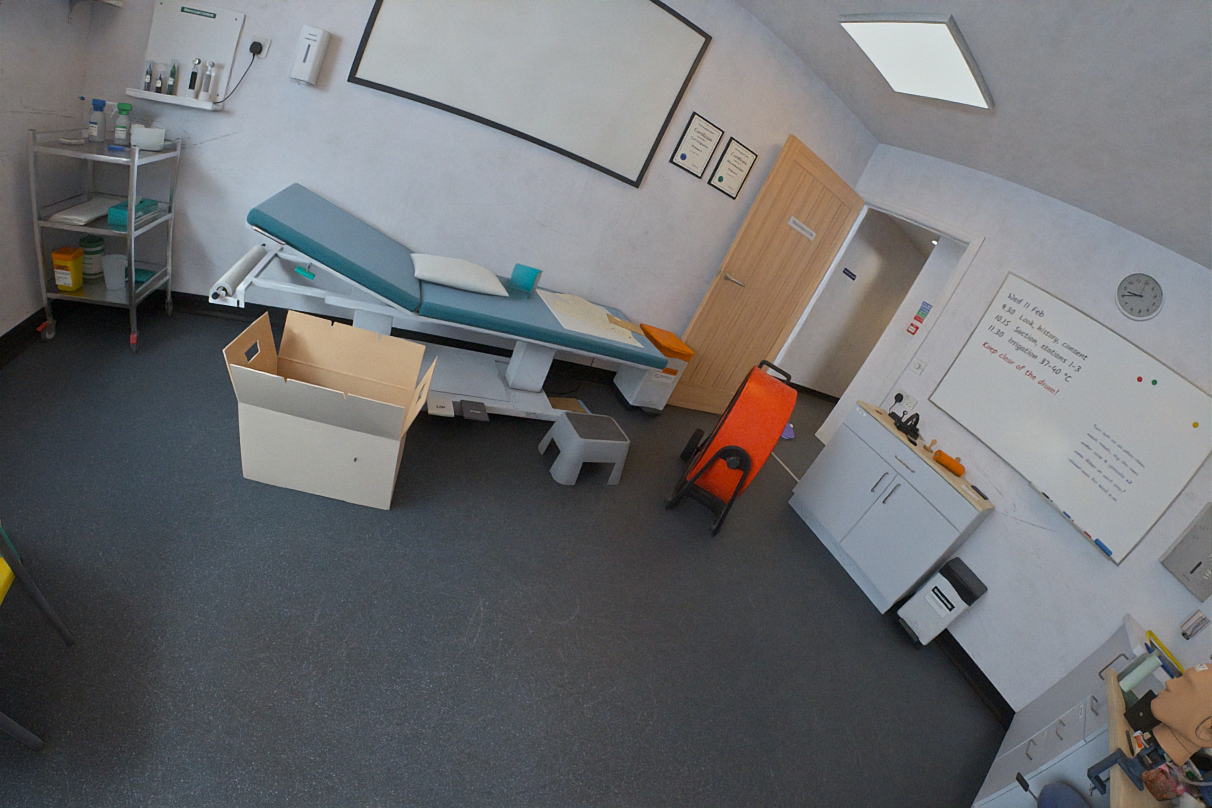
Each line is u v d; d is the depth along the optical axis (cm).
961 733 148.9
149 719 53.3
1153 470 125.6
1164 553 115.7
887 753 129.1
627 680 123.4
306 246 120.5
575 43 166.1
